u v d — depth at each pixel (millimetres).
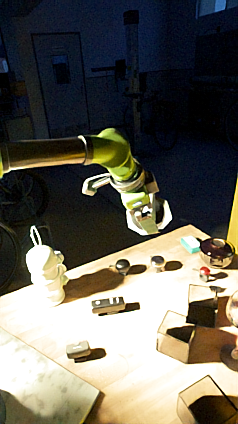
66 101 6061
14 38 4221
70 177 4040
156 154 4718
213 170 3859
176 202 3077
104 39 5884
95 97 6331
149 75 6733
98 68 6079
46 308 820
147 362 647
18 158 373
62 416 546
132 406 566
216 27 5307
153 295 834
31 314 804
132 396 583
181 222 2693
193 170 3915
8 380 619
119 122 6891
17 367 645
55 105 5987
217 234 2463
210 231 2514
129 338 709
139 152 4786
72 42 5615
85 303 827
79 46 5709
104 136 429
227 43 5179
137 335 715
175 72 6655
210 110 6037
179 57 6393
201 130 6055
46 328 756
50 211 3118
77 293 866
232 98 4767
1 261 2353
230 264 930
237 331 701
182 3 5868
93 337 719
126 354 670
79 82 6019
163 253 1013
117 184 510
